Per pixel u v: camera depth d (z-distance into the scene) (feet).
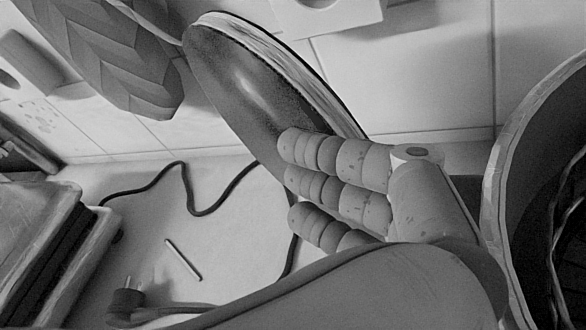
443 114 1.193
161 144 1.849
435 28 0.966
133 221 1.728
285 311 0.164
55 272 1.448
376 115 1.280
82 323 1.447
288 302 0.170
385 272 0.184
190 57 0.717
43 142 2.225
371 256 0.193
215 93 0.787
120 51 1.126
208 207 1.577
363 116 1.301
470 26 0.935
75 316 1.487
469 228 0.254
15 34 1.439
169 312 1.227
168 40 1.048
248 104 0.672
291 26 0.936
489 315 0.197
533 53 0.945
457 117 1.187
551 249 0.543
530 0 0.846
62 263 1.476
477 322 0.188
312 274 0.188
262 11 1.069
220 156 1.773
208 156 1.813
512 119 0.578
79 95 1.695
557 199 0.585
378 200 0.432
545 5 0.845
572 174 0.644
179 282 1.379
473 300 0.192
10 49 1.421
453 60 1.026
